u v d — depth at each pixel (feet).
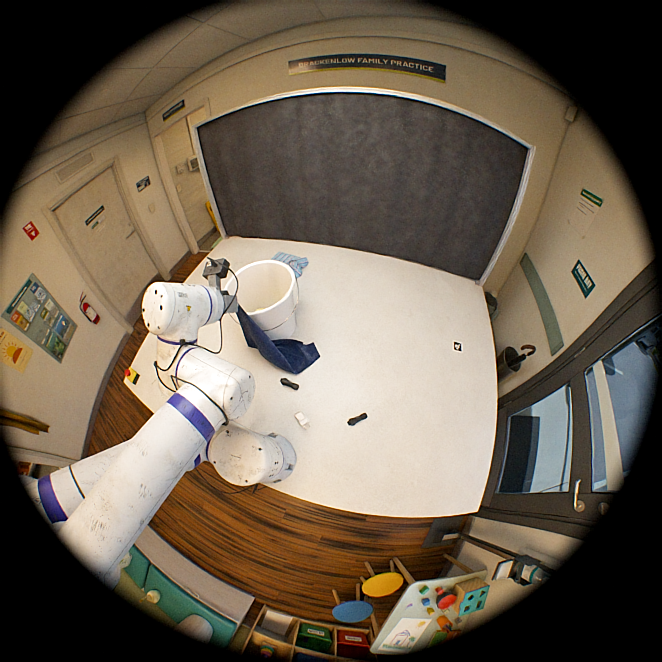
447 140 1.739
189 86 1.767
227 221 4.404
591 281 1.081
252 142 2.599
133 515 0.271
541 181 1.830
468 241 2.993
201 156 2.818
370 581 1.455
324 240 4.233
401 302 3.309
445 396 2.385
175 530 2.354
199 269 4.123
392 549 2.456
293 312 2.796
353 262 3.902
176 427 0.733
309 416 2.382
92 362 4.174
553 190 1.619
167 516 2.603
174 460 0.635
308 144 2.539
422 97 1.207
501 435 3.323
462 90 1.239
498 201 2.108
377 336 2.972
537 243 2.944
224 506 3.256
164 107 2.237
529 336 3.344
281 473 1.796
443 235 3.165
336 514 3.277
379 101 1.576
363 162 2.630
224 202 3.942
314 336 3.017
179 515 2.761
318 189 3.273
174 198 6.314
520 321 3.863
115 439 3.699
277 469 1.586
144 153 3.592
